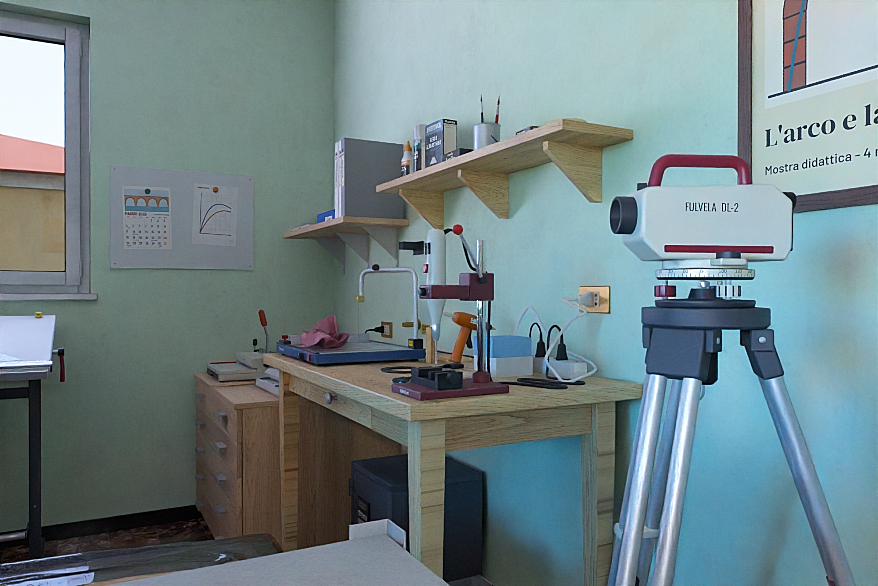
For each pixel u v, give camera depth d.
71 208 3.060
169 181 3.180
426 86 2.607
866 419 1.141
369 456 2.601
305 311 3.512
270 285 3.423
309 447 2.486
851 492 1.164
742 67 1.327
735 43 1.369
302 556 0.497
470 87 2.310
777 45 1.266
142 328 3.138
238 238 3.334
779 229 0.825
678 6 1.501
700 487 1.449
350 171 2.639
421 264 2.648
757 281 1.326
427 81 2.599
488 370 1.514
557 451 1.888
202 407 3.050
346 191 2.631
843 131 1.157
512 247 2.084
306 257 3.513
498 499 2.157
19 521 2.908
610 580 1.041
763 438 1.314
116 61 3.080
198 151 3.253
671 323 0.812
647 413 0.809
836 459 1.187
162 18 3.173
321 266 3.552
